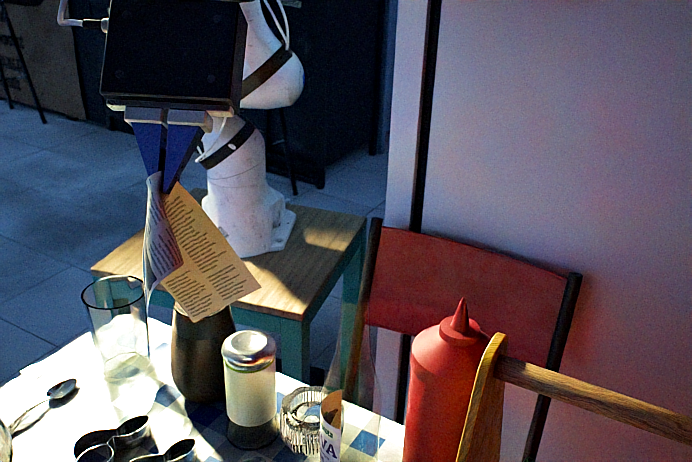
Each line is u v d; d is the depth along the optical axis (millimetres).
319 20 2755
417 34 952
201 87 482
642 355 970
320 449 673
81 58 3577
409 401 622
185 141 487
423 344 596
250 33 1110
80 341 890
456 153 995
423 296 1055
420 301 1059
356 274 1496
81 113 3742
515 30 881
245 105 1186
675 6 778
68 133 3644
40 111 3729
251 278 552
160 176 487
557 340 944
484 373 470
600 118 870
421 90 986
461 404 581
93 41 3479
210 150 1223
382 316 1087
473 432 478
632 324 959
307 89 2952
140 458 692
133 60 486
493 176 979
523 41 881
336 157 3175
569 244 960
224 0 525
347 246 1351
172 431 754
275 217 1350
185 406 790
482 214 1013
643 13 797
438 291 1043
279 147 3163
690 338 924
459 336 577
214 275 549
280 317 1162
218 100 481
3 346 2040
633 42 815
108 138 3596
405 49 971
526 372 476
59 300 2261
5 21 3755
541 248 985
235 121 1236
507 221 996
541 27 863
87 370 840
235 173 1230
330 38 2856
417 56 965
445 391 575
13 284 2337
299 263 1285
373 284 1079
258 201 1279
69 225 2727
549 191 944
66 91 3728
